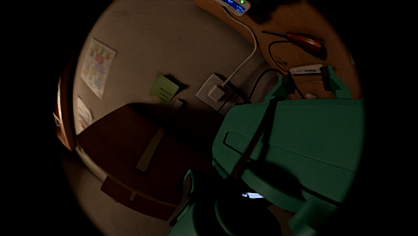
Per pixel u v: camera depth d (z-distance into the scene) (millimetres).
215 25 187
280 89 81
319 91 121
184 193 82
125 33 140
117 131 153
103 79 190
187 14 159
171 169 196
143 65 214
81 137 62
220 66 248
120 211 413
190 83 260
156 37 182
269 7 54
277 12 55
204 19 174
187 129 321
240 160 54
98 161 77
